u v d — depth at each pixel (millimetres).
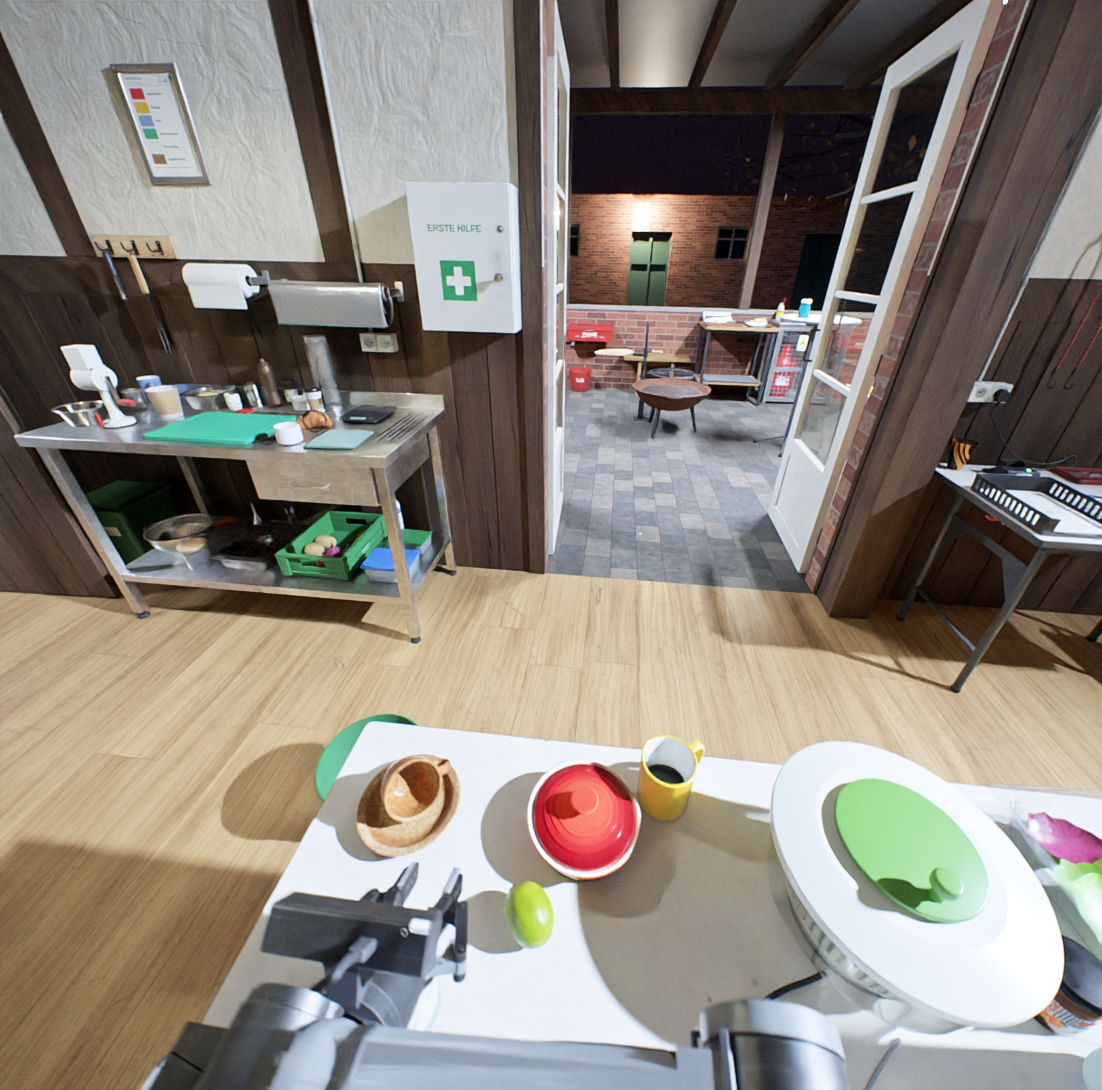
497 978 532
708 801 712
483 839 660
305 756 1549
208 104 1610
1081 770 1557
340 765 1352
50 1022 1005
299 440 1635
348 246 1785
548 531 2487
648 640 2055
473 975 534
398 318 1903
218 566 2057
